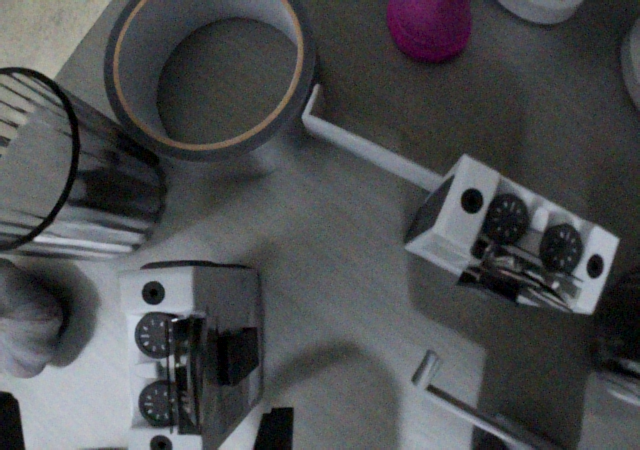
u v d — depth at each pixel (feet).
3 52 4.904
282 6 0.723
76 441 0.842
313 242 0.778
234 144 0.693
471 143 0.713
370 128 0.780
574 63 0.658
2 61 4.885
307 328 0.753
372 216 0.753
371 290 0.730
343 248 0.759
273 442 0.309
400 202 0.741
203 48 0.911
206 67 0.902
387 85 0.782
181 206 0.867
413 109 0.759
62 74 1.005
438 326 0.677
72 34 4.653
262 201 0.821
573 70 0.658
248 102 0.862
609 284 0.568
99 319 0.877
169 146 0.725
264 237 0.808
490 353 0.634
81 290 0.900
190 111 0.896
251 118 0.855
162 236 0.868
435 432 0.636
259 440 0.323
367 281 0.735
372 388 0.694
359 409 0.693
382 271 0.730
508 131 0.692
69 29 4.677
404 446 0.650
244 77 0.873
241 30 0.892
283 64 0.853
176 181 0.879
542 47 0.687
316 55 0.685
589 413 0.528
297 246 0.786
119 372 0.844
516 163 0.678
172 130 0.900
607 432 0.499
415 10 0.675
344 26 0.827
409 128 0.757
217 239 0.834
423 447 0.637
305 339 0.750
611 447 0.485
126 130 0.754
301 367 0.742
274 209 0.811
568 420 0.543
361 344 0.717
